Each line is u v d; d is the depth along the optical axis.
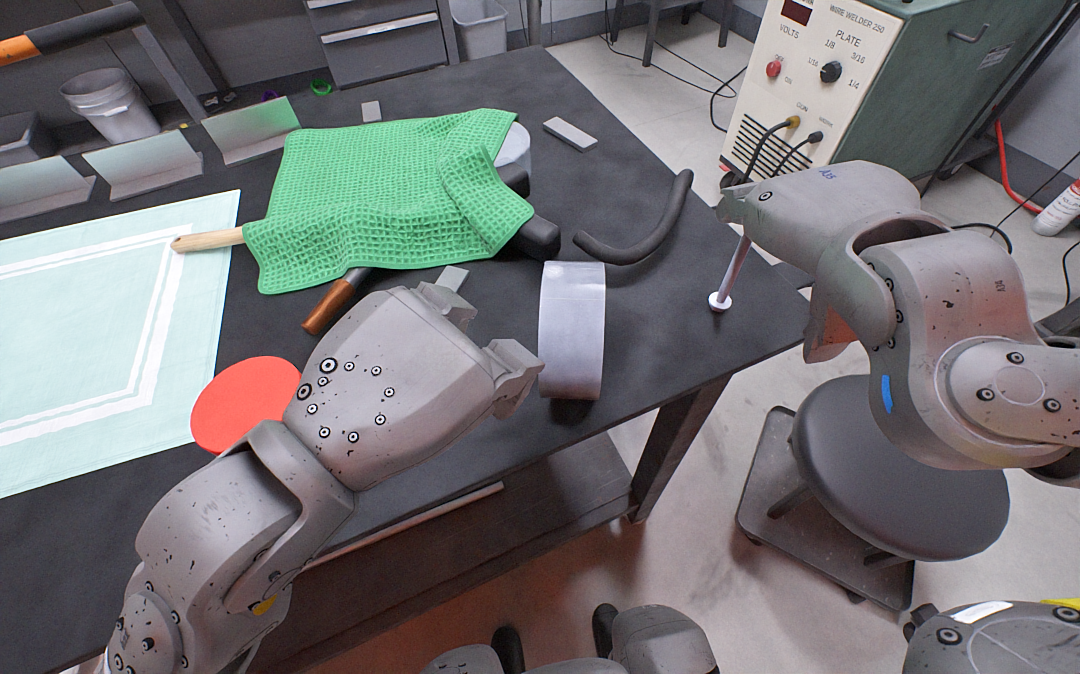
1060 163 1.701
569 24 2.816
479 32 2.270
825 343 0.287
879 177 0.258
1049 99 1.669
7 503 0.380
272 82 2.312
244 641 0.194
